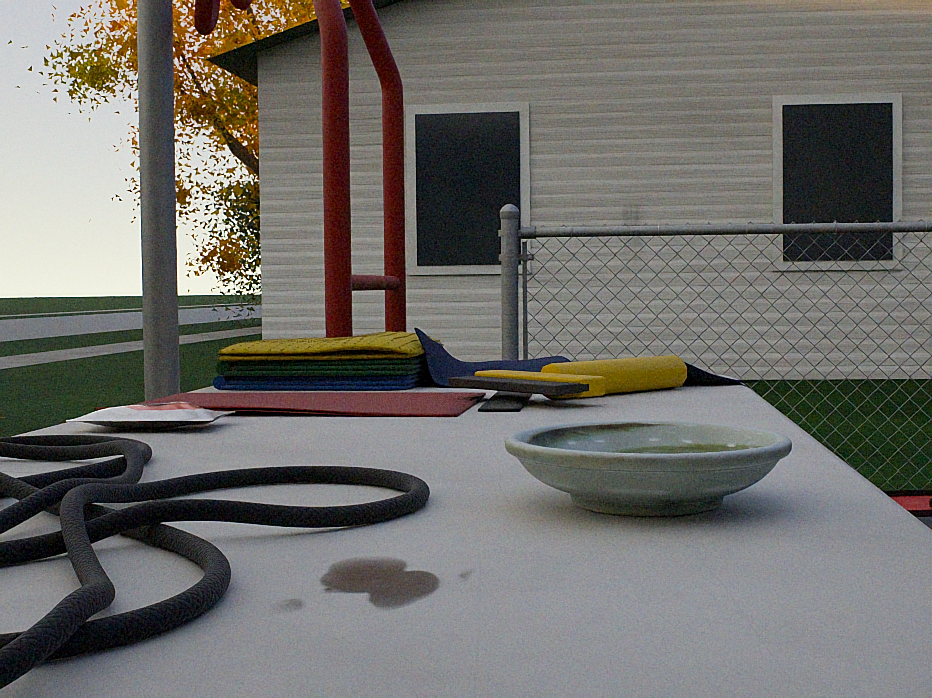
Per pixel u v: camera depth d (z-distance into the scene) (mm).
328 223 1139
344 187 1139
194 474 504
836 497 432
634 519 397
